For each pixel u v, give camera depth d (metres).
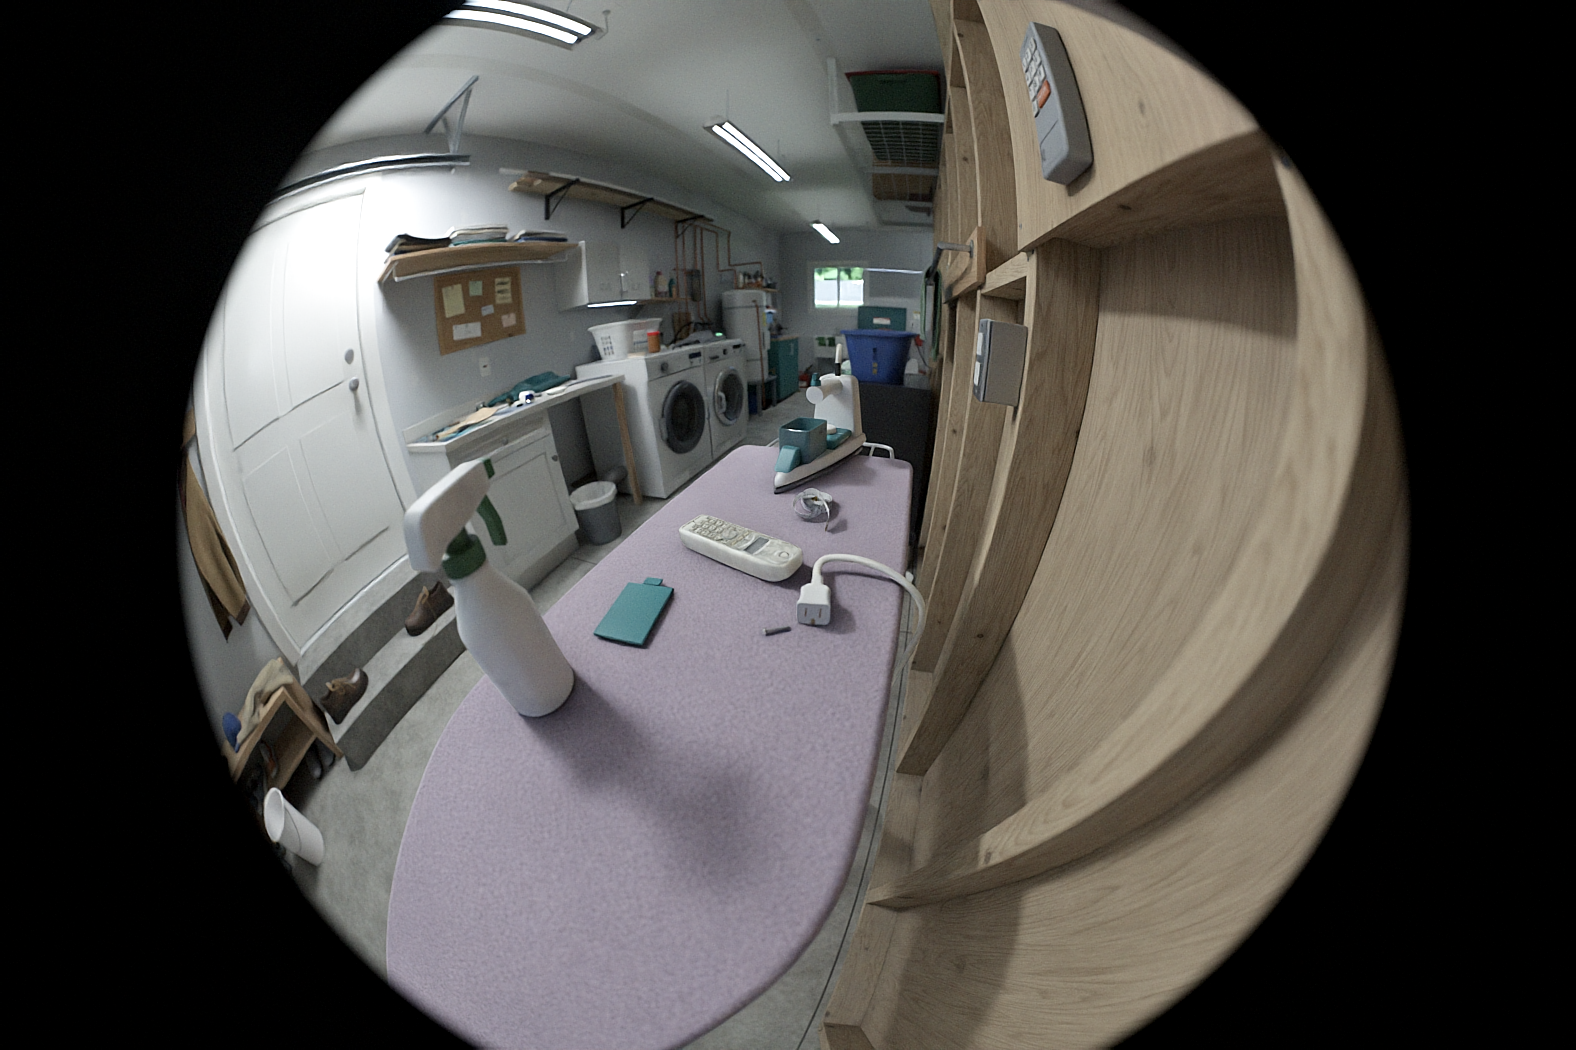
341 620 0.812
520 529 1.513
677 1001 0.071
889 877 0.633
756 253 4.553
